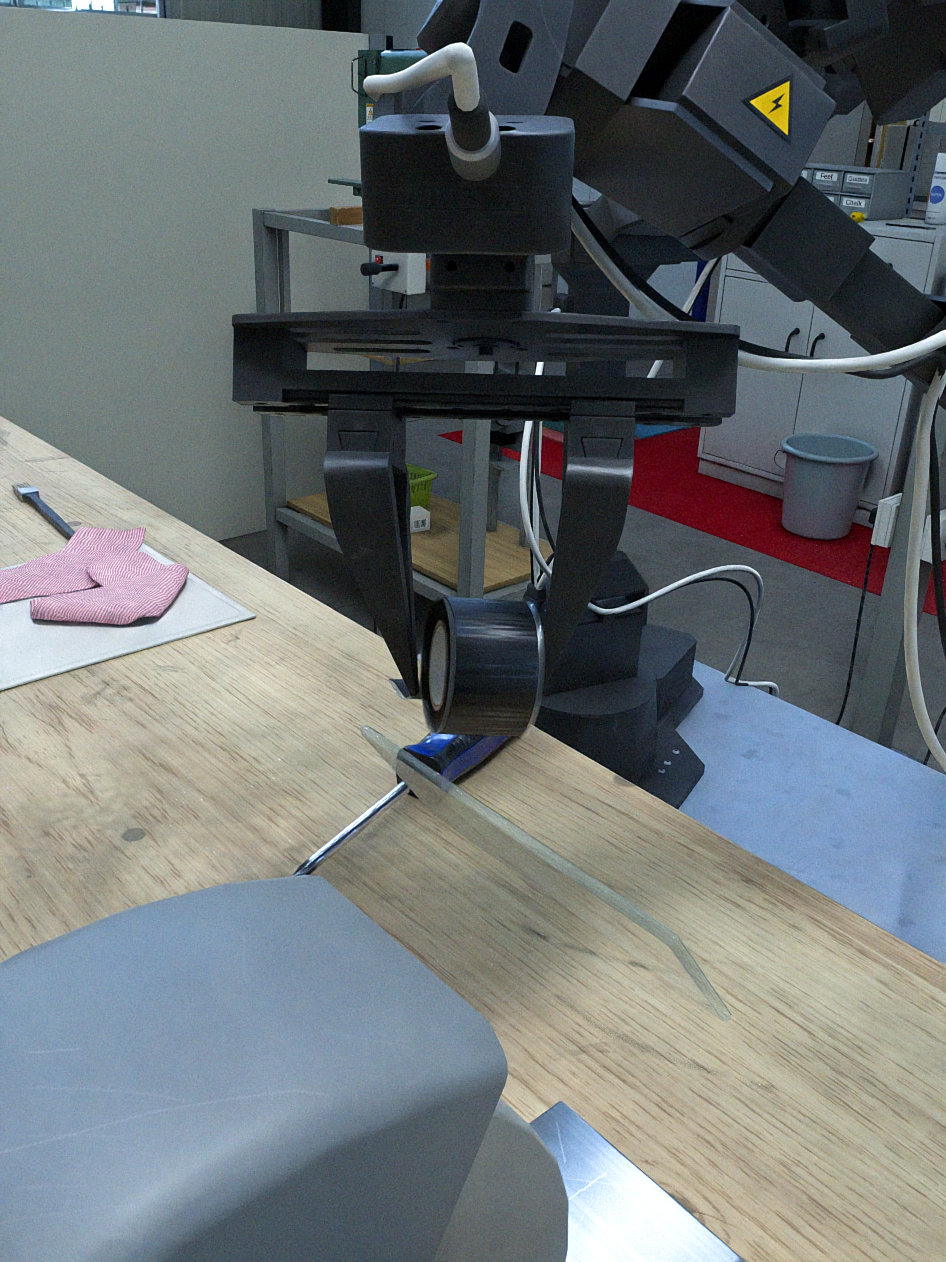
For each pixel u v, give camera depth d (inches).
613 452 13.07
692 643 41.59
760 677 101.96
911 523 16.20
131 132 105.04
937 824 35.34
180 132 108.07
